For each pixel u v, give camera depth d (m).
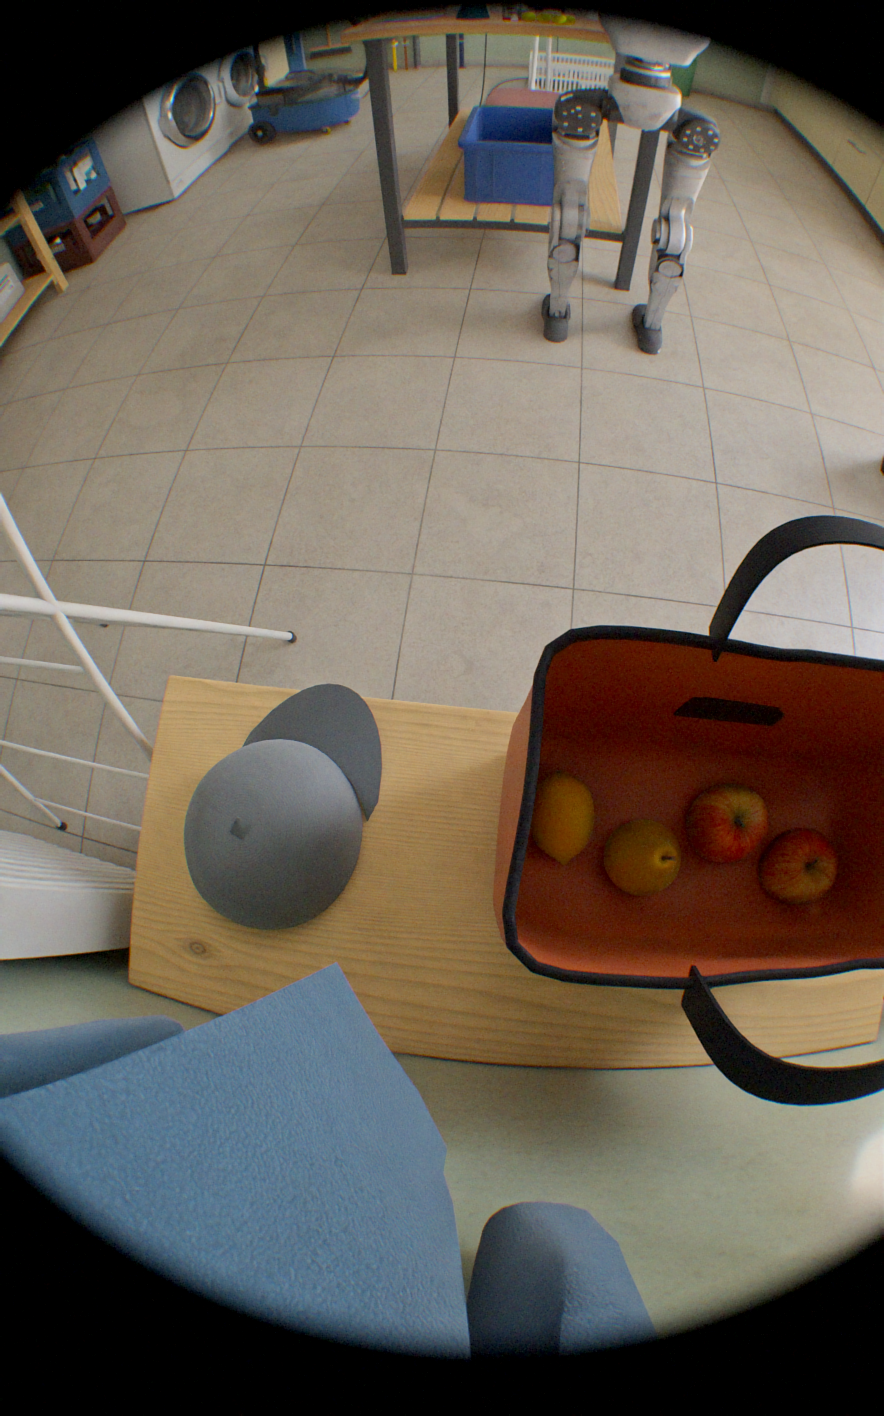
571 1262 0.114
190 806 0.512
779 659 0.336
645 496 1.238
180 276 1.533
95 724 1.089
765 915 0.550
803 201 1.776
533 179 1.192
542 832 0.535
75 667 0.524
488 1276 0.127
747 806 0.521
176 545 1.206
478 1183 0.264
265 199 1.685
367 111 2.020
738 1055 0.225
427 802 0.590
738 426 1.307
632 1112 0.392
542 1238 0.145
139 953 0.535
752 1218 0.199
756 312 1.455
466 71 2.308
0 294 1.316
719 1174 0.263
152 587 1.177
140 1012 0.450
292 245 1.550
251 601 1.165
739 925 0.545
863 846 0.514
